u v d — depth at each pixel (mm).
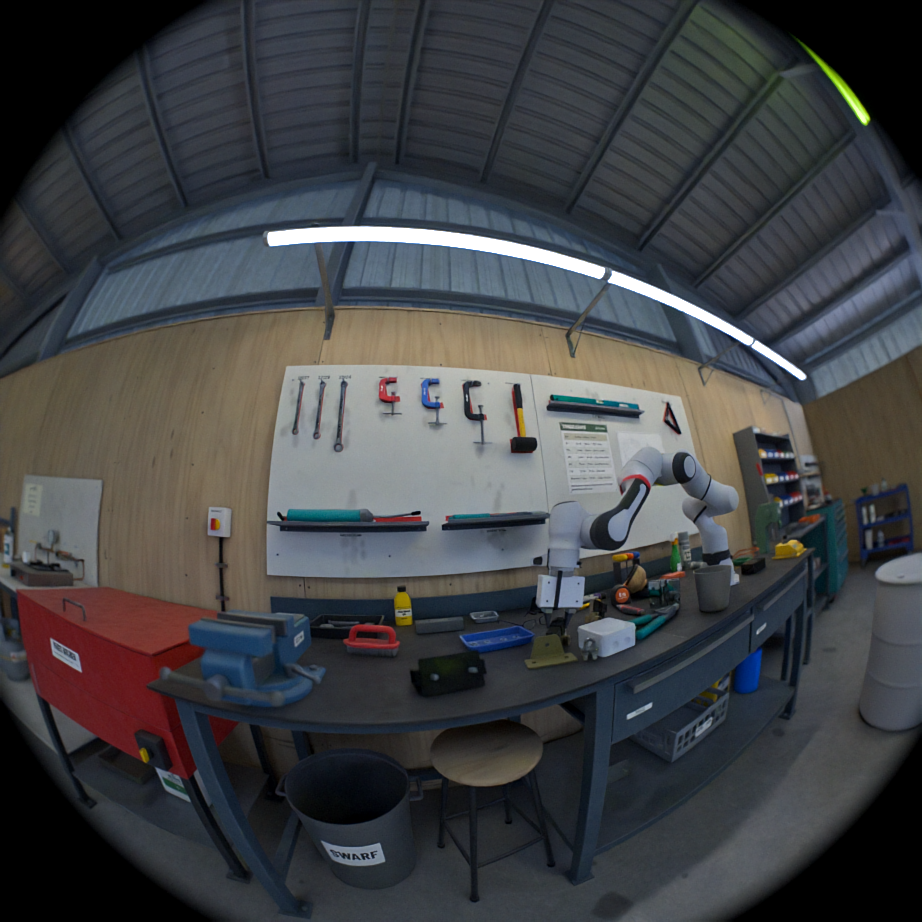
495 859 366
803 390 2862
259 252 1659
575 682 476
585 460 1425
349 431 1202
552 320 2034
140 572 802
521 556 1226
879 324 1315
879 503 1504
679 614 716
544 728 1050
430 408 1312
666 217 2048
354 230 891
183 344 1125
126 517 838
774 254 1788
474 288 1986
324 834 332
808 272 1662
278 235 818
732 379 2160
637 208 2111
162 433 996
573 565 713
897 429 1235
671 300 1271
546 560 748
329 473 1137
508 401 1413
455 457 1278
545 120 1531
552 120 1523
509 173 2131
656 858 279
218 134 1031
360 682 516
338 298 1605
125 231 1180
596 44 716
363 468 1176
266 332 1262
